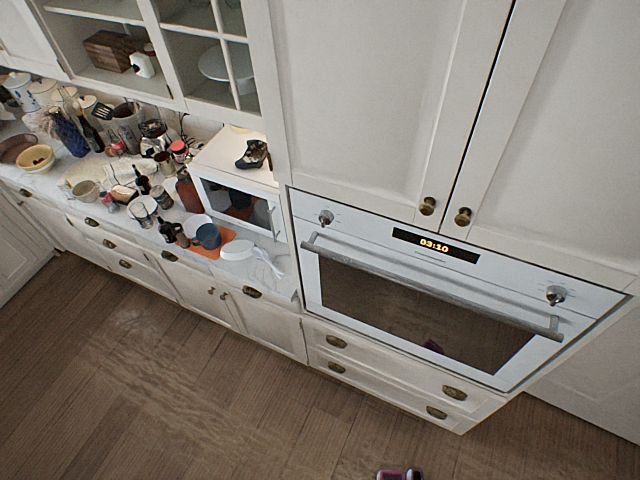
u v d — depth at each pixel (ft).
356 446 6.197
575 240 2.201
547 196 2.073
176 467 6.158
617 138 1.684
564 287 2.579
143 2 3.476
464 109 1.919
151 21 3.607
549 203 2.099
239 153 4.799
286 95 2.415
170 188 5.805
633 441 5.873
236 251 4.937
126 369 7.227
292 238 3.796
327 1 1.826
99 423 6.651
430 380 4.813
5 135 7.107
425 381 4.911
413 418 6.401
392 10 1.723
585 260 2.273
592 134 1.723
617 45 1.433
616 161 1.761
